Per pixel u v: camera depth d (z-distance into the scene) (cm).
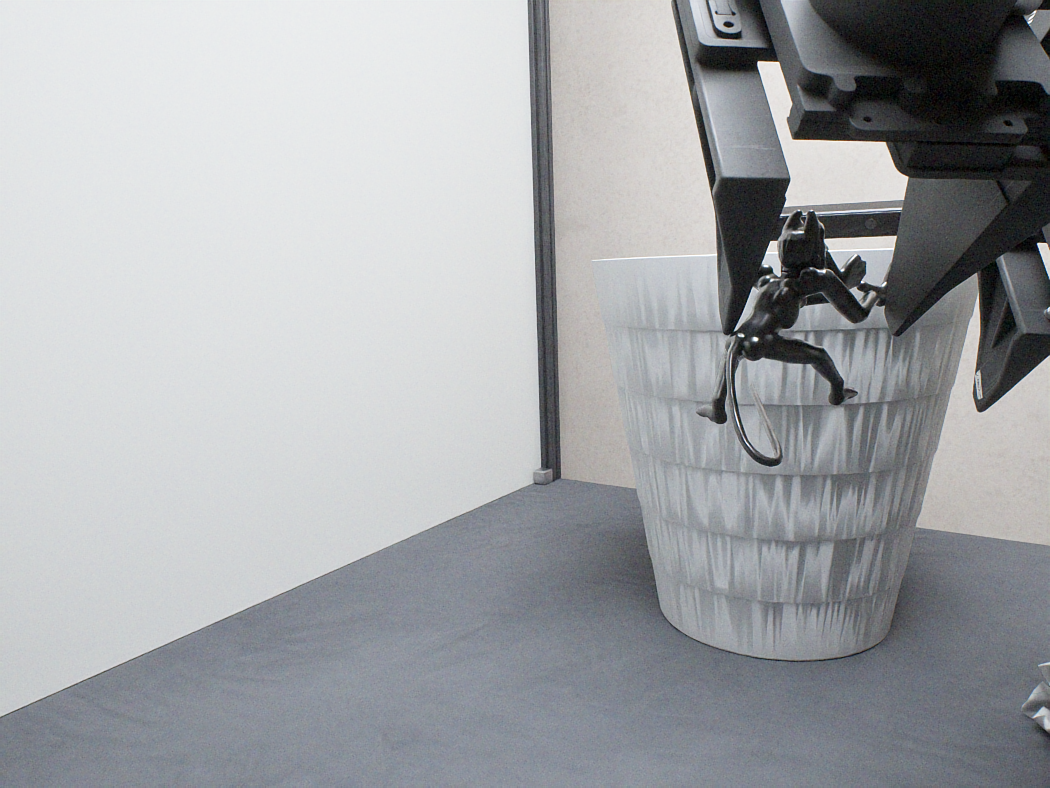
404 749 46.2
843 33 22.3
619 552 77.1
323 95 70.2
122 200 55.7
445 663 56.3
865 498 51.2
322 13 69.6
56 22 51.4
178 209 59.2
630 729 47.5
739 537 53.1
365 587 70.4
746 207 23.5
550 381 101.6
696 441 52.6
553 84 111.7
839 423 49.1
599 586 69.0
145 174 57.0
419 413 83.5
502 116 92.8
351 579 72.4
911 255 28.5
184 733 48.5
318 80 69.7
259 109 64.7
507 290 95.7
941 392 51.7
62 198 52.3
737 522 52.8
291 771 44.5
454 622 62.8
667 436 54.4
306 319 70.1
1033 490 85.1
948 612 61.9
